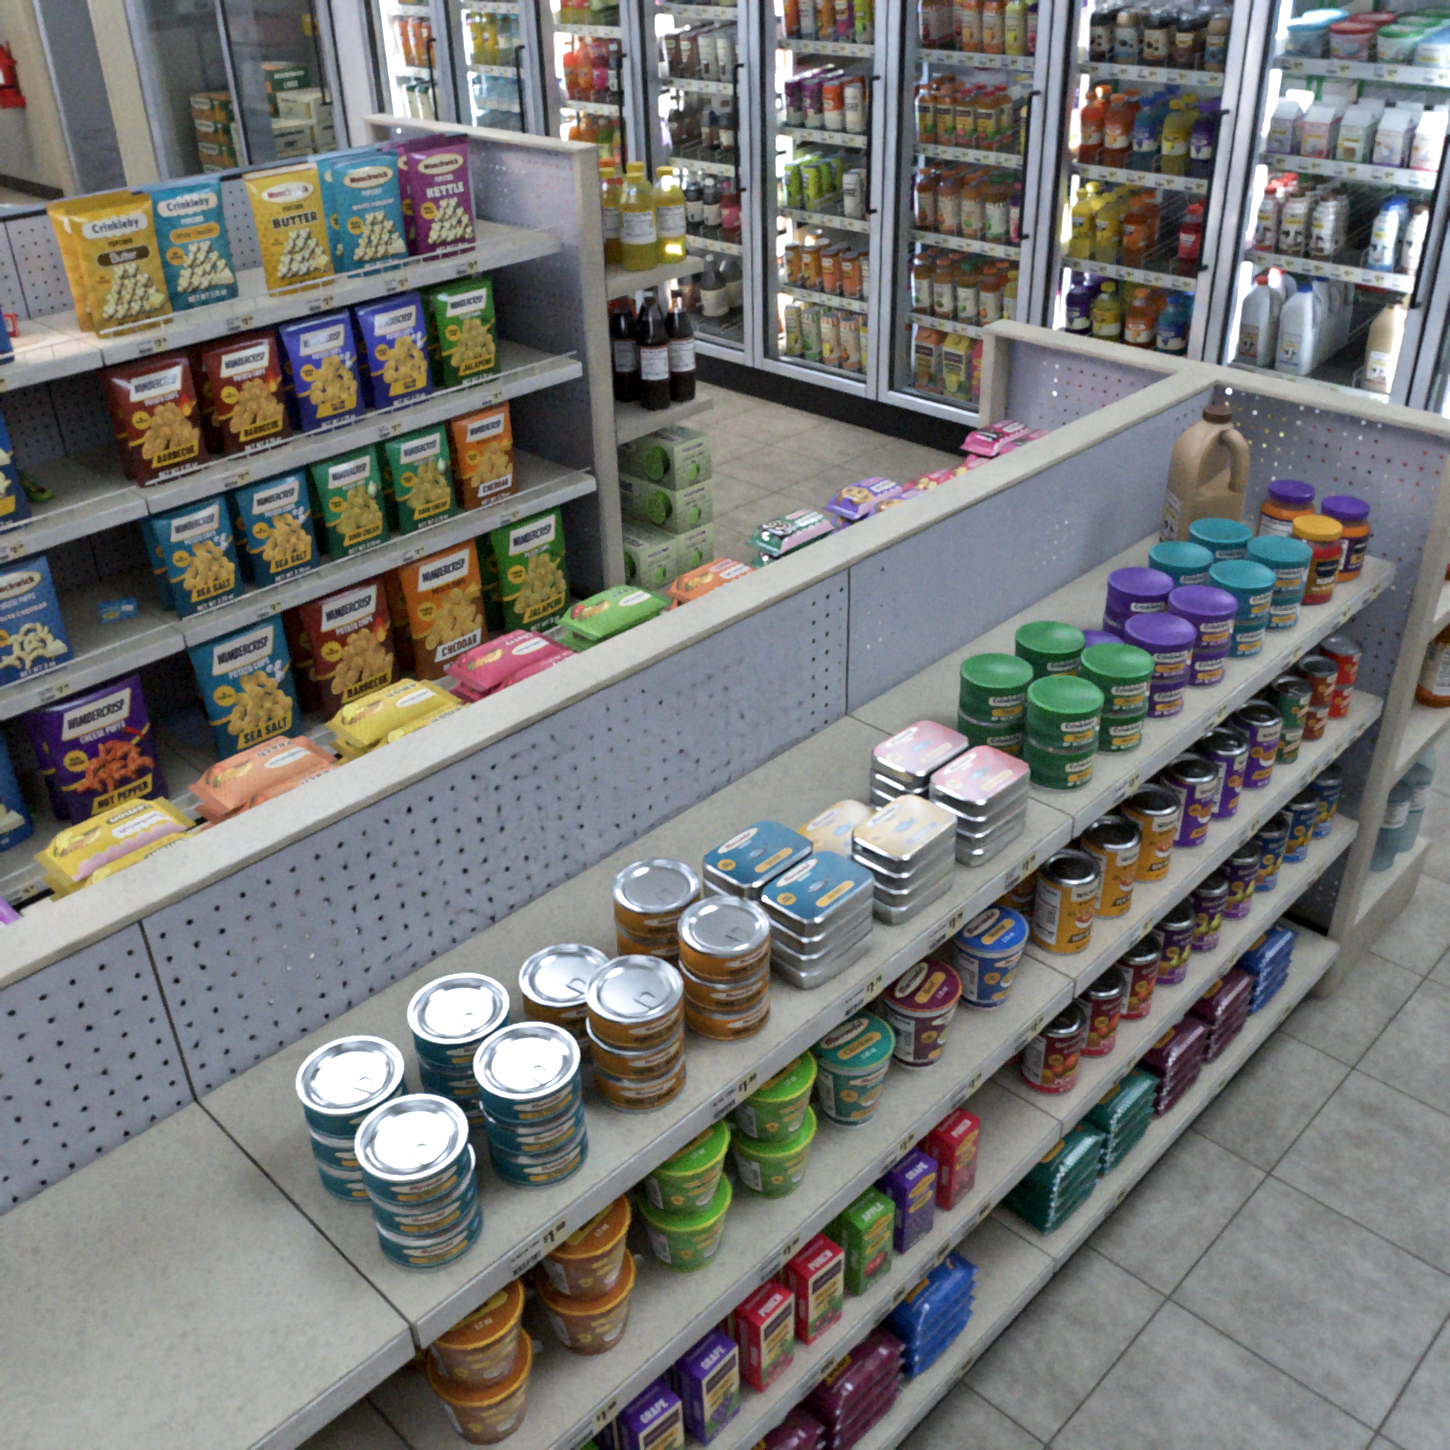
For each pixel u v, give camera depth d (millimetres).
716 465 4992
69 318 2792
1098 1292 2090
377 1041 1192
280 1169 1217
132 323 2671
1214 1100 2406
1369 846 2441
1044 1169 1974
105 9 8094
